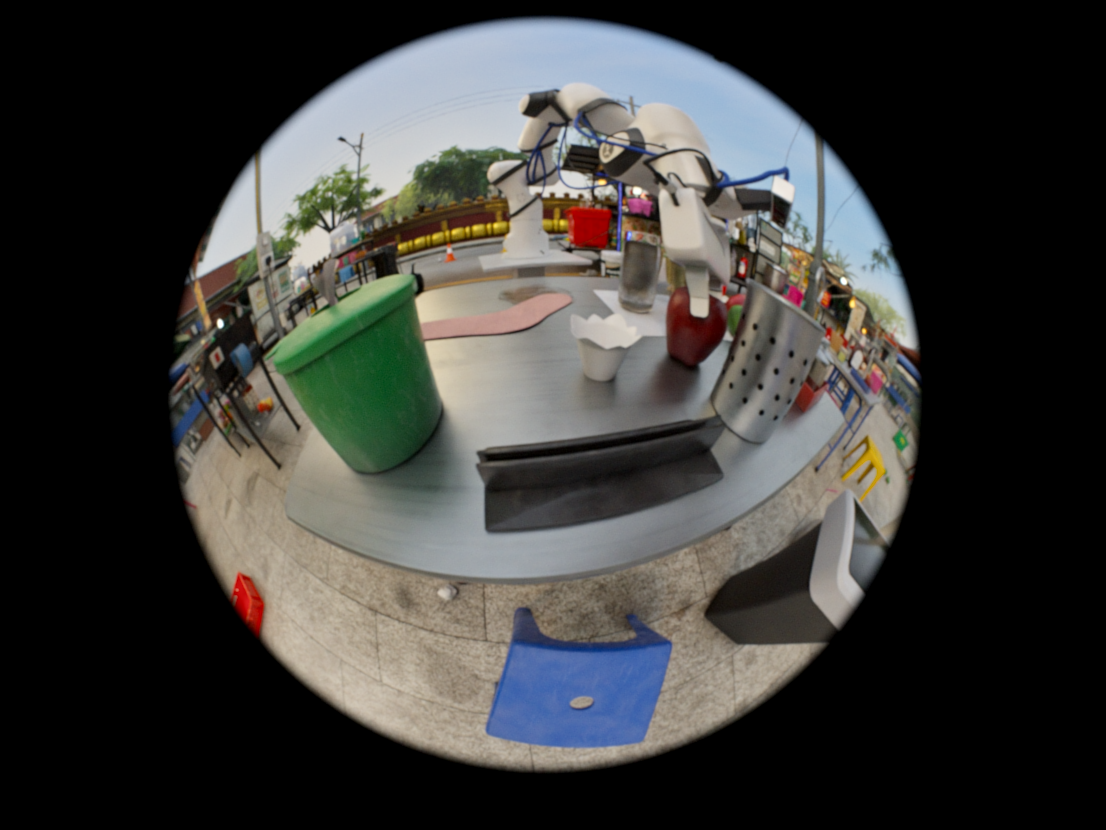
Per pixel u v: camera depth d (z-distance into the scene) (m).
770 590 0.138
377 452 0.132
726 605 0.239
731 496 0.122
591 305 0.384
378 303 0.096
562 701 0.079
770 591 0.136
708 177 0.103
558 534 0.119
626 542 0.112
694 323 0.197
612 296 0.427
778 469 0.126
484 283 0.525
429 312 0.393
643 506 0.124
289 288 2.634
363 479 0.137
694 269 0.156
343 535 0.097
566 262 0.649
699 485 0.128
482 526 0.122
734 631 0.171
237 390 0.618
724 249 0.200
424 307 0.422
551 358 0.255
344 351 0.088
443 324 0.333
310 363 0.075
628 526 0.120
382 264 1.997
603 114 0.160
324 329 0.075
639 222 2.177
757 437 0.149
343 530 0.100
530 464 0.118
